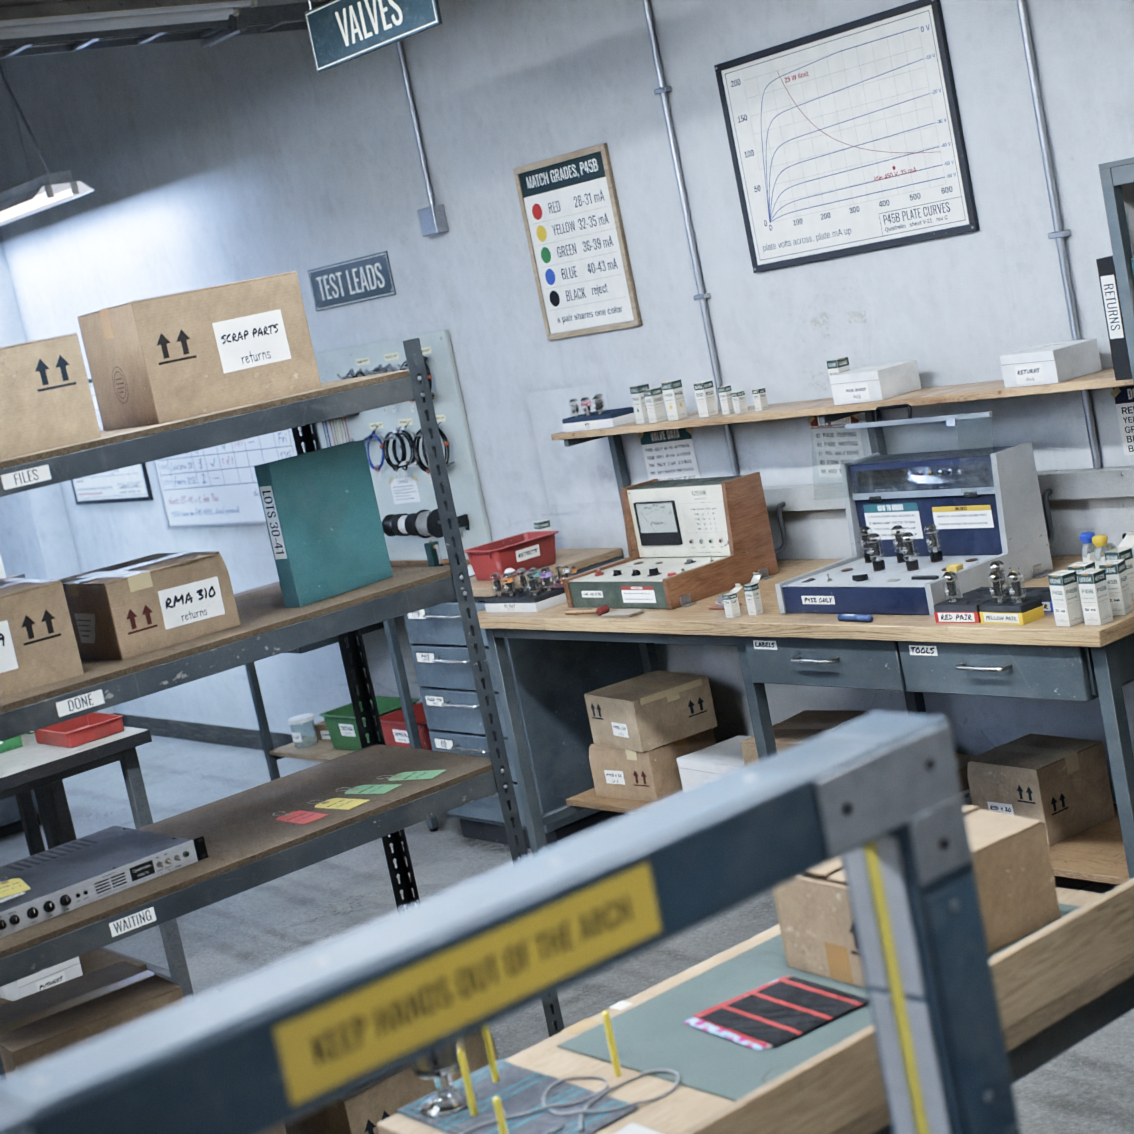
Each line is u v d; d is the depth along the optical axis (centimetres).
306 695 892.6
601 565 682.3
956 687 483.2
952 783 154.6
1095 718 544.5
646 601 583.7
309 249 800.0
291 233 807.7
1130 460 514.9
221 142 833.5
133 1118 112.5
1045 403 531.8
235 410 378.5
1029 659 463.0
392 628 722.0
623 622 575.0
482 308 718.6
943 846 153.7
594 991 536.8
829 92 563.1
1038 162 514.8
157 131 873.9
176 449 370.7
